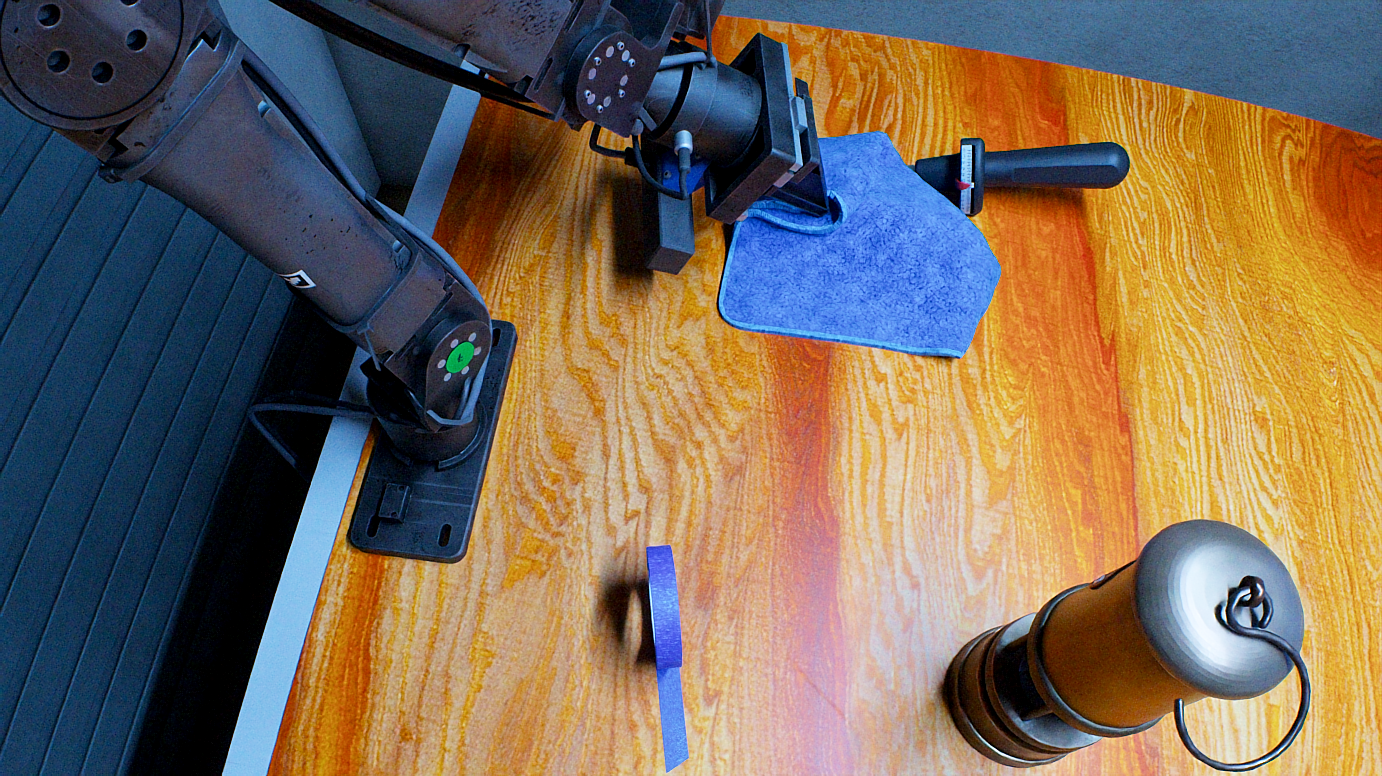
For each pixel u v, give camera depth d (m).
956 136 0.676
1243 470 0.562
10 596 0.860
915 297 0.595
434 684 0.499
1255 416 0.579
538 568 0.528
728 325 0.599
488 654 0.506
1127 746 0.490
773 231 0.611
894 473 0.556
